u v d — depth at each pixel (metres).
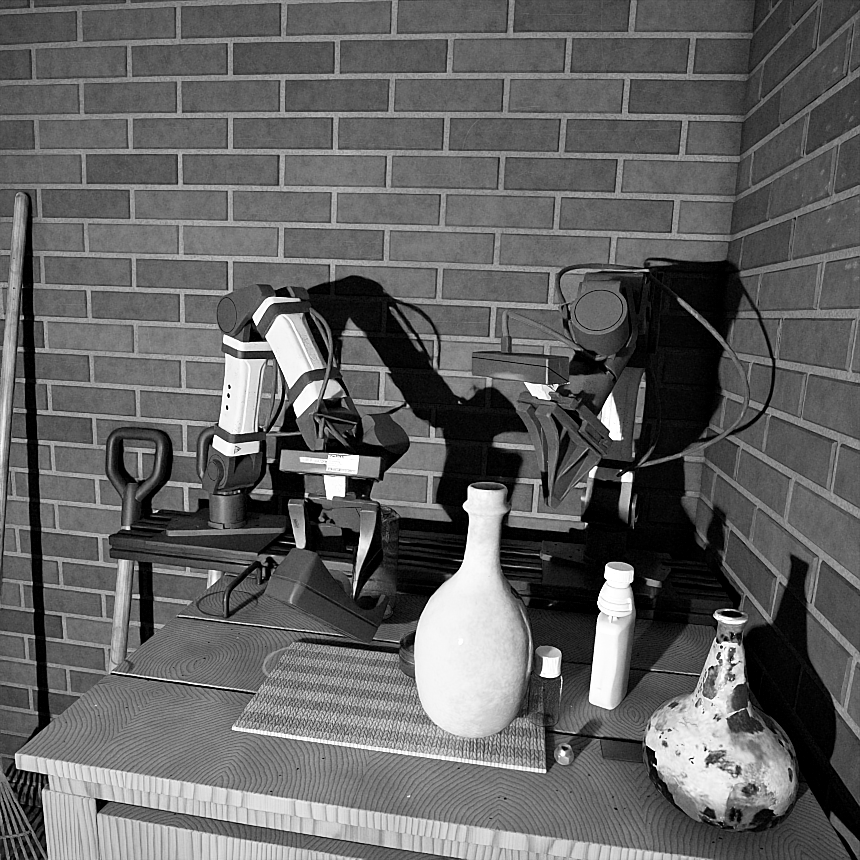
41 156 1.333
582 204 1.199
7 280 1.393
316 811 0.583
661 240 1.190
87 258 1.356
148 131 1.291
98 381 1.401
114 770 0.610
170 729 0.674
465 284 1.254
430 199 1.237
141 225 1.327
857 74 0.732
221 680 0.768
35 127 1.328
